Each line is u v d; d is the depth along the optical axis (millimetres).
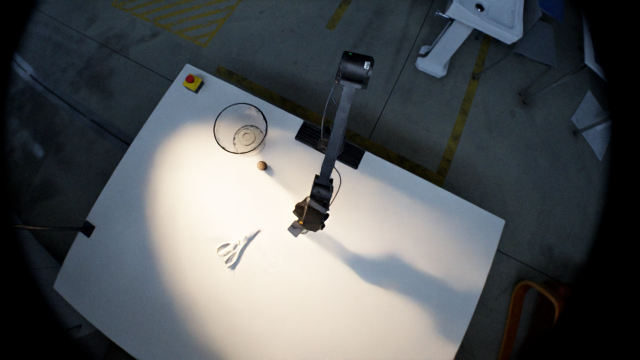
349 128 2019
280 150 1238
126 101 2063
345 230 1145
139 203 1164
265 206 1169
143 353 989
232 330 1030
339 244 1129
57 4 2371
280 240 1131
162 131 1257
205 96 1308
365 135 2005
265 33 2241
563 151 1988
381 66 2167
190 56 2176
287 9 2313
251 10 2307
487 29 1369
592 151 1991
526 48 1740
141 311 1039
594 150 1982
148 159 1219
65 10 2341
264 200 1176
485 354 1584
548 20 2367
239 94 1313
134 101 2063
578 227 1815
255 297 1068
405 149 1979
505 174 1933
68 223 1794
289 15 2295
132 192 1176
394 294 1075
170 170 1207
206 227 1142
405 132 2015
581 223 1823
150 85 2102
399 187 1197
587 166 1954
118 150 1953
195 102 1299
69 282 1055
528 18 1521
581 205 1864
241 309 1054
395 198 1184
